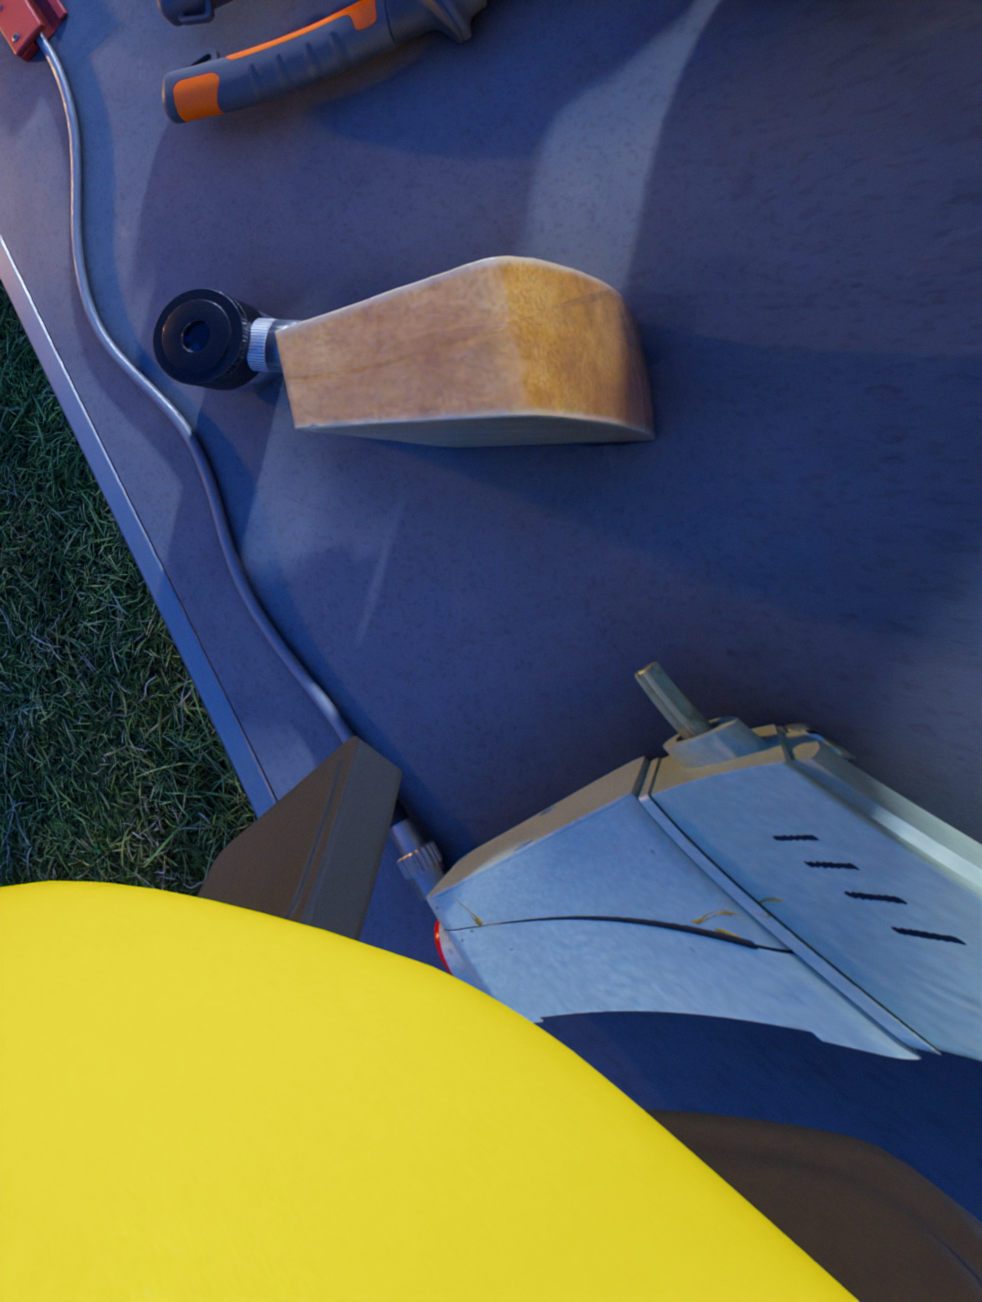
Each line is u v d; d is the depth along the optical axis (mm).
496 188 270
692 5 230
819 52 216
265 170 330
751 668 213
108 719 1088
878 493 203
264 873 57
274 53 301
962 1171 209
